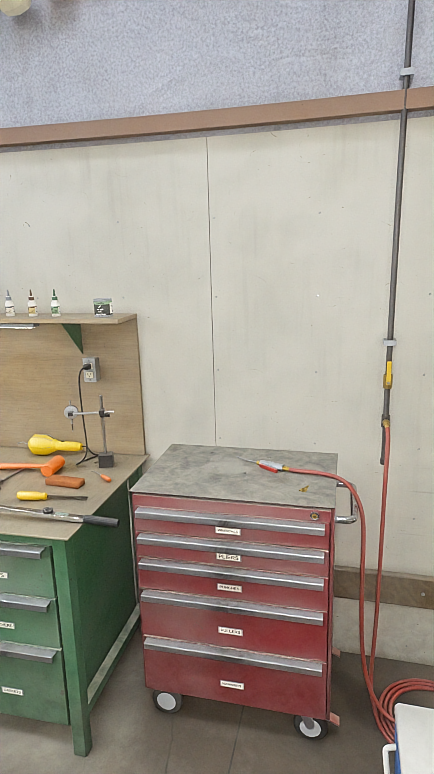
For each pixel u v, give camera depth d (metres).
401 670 2.308
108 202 2.158
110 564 2.219
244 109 1.905
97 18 1.999
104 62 2.031
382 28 1.795
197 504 1.793
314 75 1.879
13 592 1.858
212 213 2.070
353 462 2.185
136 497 1.844
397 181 1.849
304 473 1.923
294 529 1.693
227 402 2.251
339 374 2.109
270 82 1.915
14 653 1.881
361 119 1.877
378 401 2.099
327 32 1.837
